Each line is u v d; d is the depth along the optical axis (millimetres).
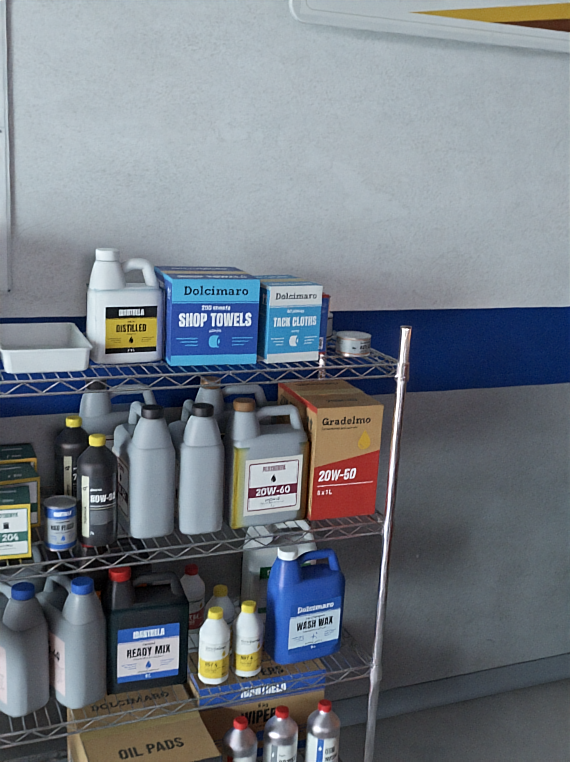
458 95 2447
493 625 2989
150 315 1891
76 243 2155
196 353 1908
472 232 2573
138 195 2183
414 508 2741
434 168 2475
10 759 2389
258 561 2350
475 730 2861
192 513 1981
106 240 2180
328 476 2099
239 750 2197
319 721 2296
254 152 2267
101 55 2070
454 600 2896
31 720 2426
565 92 2575
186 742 2184
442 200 2510
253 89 2226
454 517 2810
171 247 2247
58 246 2141
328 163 2351
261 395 2239
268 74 2231
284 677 2415
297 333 1985
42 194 2097
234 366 2394
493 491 2844
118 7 2058
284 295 1947
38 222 2109
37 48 2015
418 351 2604
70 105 2071
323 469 2089
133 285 1901
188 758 2127
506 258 2641
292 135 2294
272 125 2268
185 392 2359
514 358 2744
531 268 2684
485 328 2675
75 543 1910
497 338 2701
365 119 2360
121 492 2002
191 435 1945
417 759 2709
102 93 2092
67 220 2133
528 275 2686
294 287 1953
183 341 1892
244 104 2227
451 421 2713
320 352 2081
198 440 1945
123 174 2157
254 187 2290
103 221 2166
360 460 2118
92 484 1879
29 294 2143
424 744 2780
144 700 2339
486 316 2665
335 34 2271
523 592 3003
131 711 2000
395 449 2085
